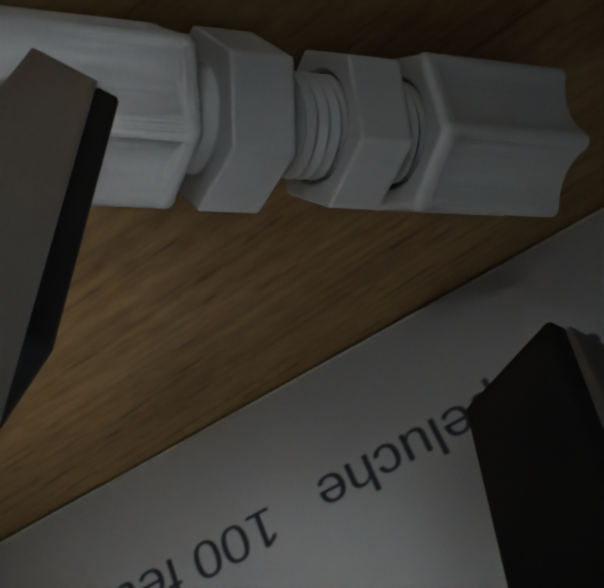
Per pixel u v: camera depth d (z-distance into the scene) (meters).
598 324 0.156
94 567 0.171
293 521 0.161
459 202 0.122
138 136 0.101
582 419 0.086
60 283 0.063
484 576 0.147
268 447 0.168
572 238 0.163
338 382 0.168
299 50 0.123
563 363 0.092
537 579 0.082
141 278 0.143
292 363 0.169
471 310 0.165
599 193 0.162
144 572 0.167
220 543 0.164
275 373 0.170
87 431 0.165
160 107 0.103
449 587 0.148
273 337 0.163
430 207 0.121
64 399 0.158
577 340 0.096
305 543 0.159
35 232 0.063
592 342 0.097
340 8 0.121
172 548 0.167
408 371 0.164
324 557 0.157
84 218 0.070
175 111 0.104
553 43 0.135
